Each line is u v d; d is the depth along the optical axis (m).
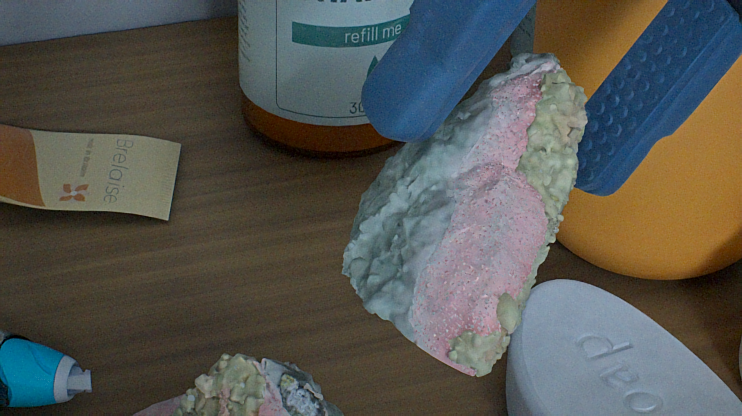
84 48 0.657
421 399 0.497
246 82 0.601
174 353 0.507
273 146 0.607
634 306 0.543
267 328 0.520
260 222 0.567
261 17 0.579
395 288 0.366
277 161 0.599
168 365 0.502
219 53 0.661
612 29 0.501
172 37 0.669
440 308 0.357
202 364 0.503
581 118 0.381
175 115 0.620
